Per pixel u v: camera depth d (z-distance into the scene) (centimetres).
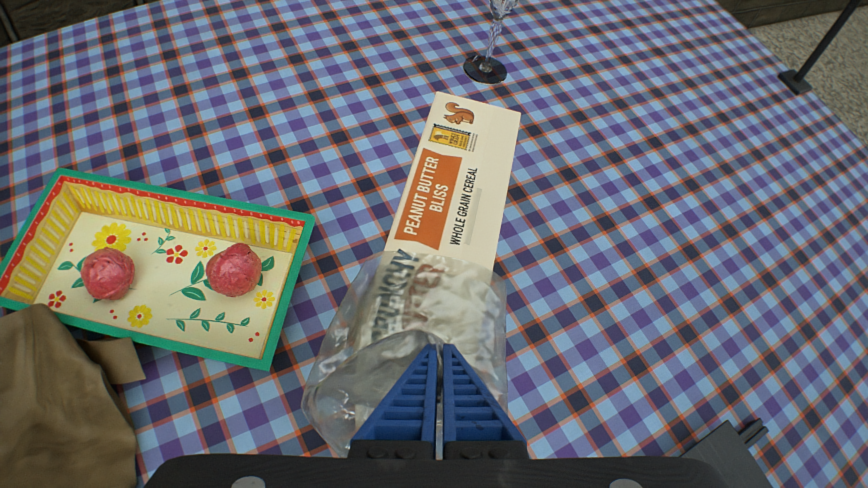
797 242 76.1
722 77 96.1
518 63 88.5
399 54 85.7
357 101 78.6
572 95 86.0
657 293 67.6
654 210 75.1
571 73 89.2
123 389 52.2
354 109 77.7
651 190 77.2
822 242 77.0
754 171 83.1
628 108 86.4
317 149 72.7
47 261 57.2
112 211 61.8
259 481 8.4
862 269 75.4
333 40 85.6
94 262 53.9
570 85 87.4
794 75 99.6
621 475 8.8
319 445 52.4
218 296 59.2
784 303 69.6
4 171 64.0
